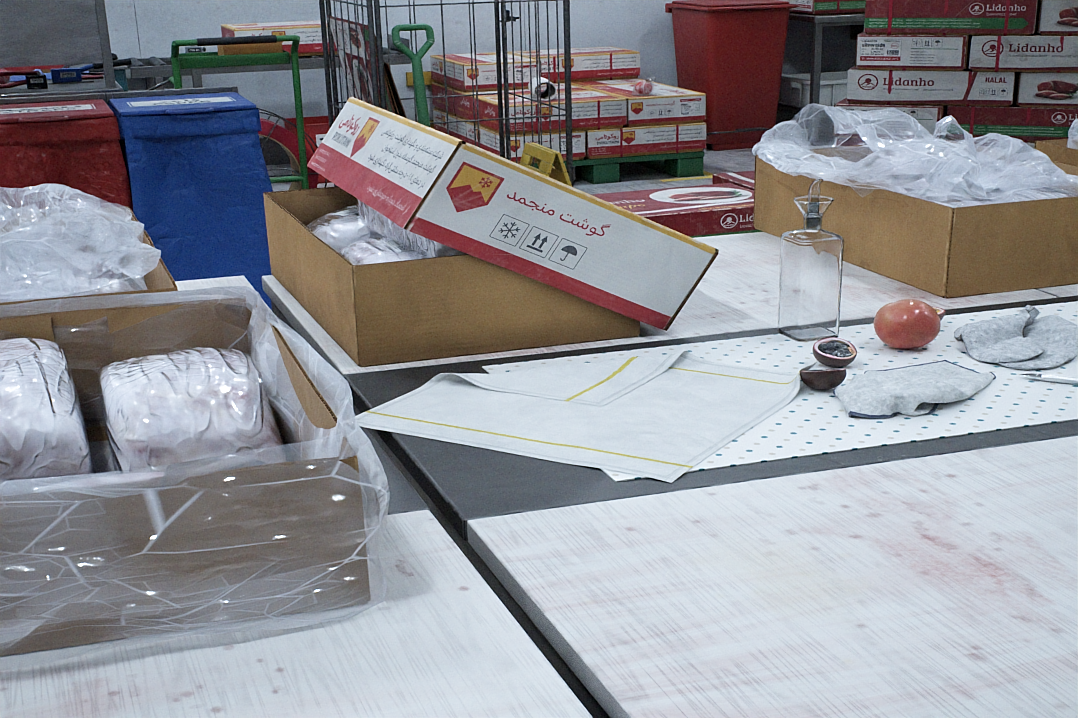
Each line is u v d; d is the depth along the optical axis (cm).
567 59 536.1
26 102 461.7
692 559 134.5
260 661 117.7
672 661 116.3
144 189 445.4
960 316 211.2
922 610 123.8
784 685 112.3
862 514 143.6
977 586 127.9
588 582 130.3
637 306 202.3
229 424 150.4
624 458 158.9
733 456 159.1
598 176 735.4
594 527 142.0
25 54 495.1
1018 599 125.3
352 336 194.4
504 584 135.0
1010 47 561.4
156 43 775.0
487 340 198.1
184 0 771.6
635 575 131.5
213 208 459.0
